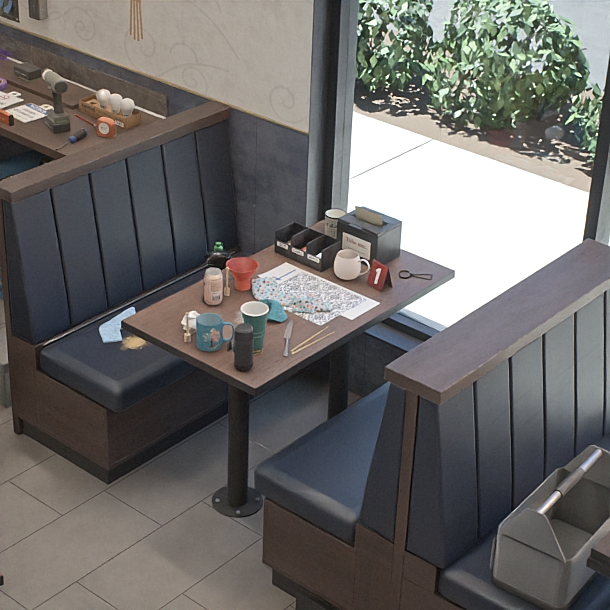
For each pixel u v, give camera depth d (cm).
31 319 524.6
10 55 661.9
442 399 400.7
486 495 434.1
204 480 537.2
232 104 580.0
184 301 501.3
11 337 536.8
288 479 463.3
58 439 540.7
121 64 616.1
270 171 577.7
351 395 590.8
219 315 473.6
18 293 523.0
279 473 465.9
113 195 542.1
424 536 425.4
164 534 508.9
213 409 567.9
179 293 506.2
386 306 502.6
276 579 484.9
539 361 441.6
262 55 559.0
